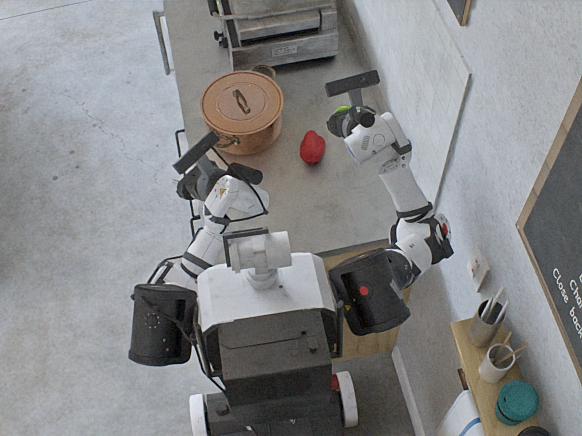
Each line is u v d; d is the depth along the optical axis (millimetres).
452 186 1760
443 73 1640
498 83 1371
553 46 1125
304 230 2029
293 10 2209
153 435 2618
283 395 1345
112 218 3123
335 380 1449
